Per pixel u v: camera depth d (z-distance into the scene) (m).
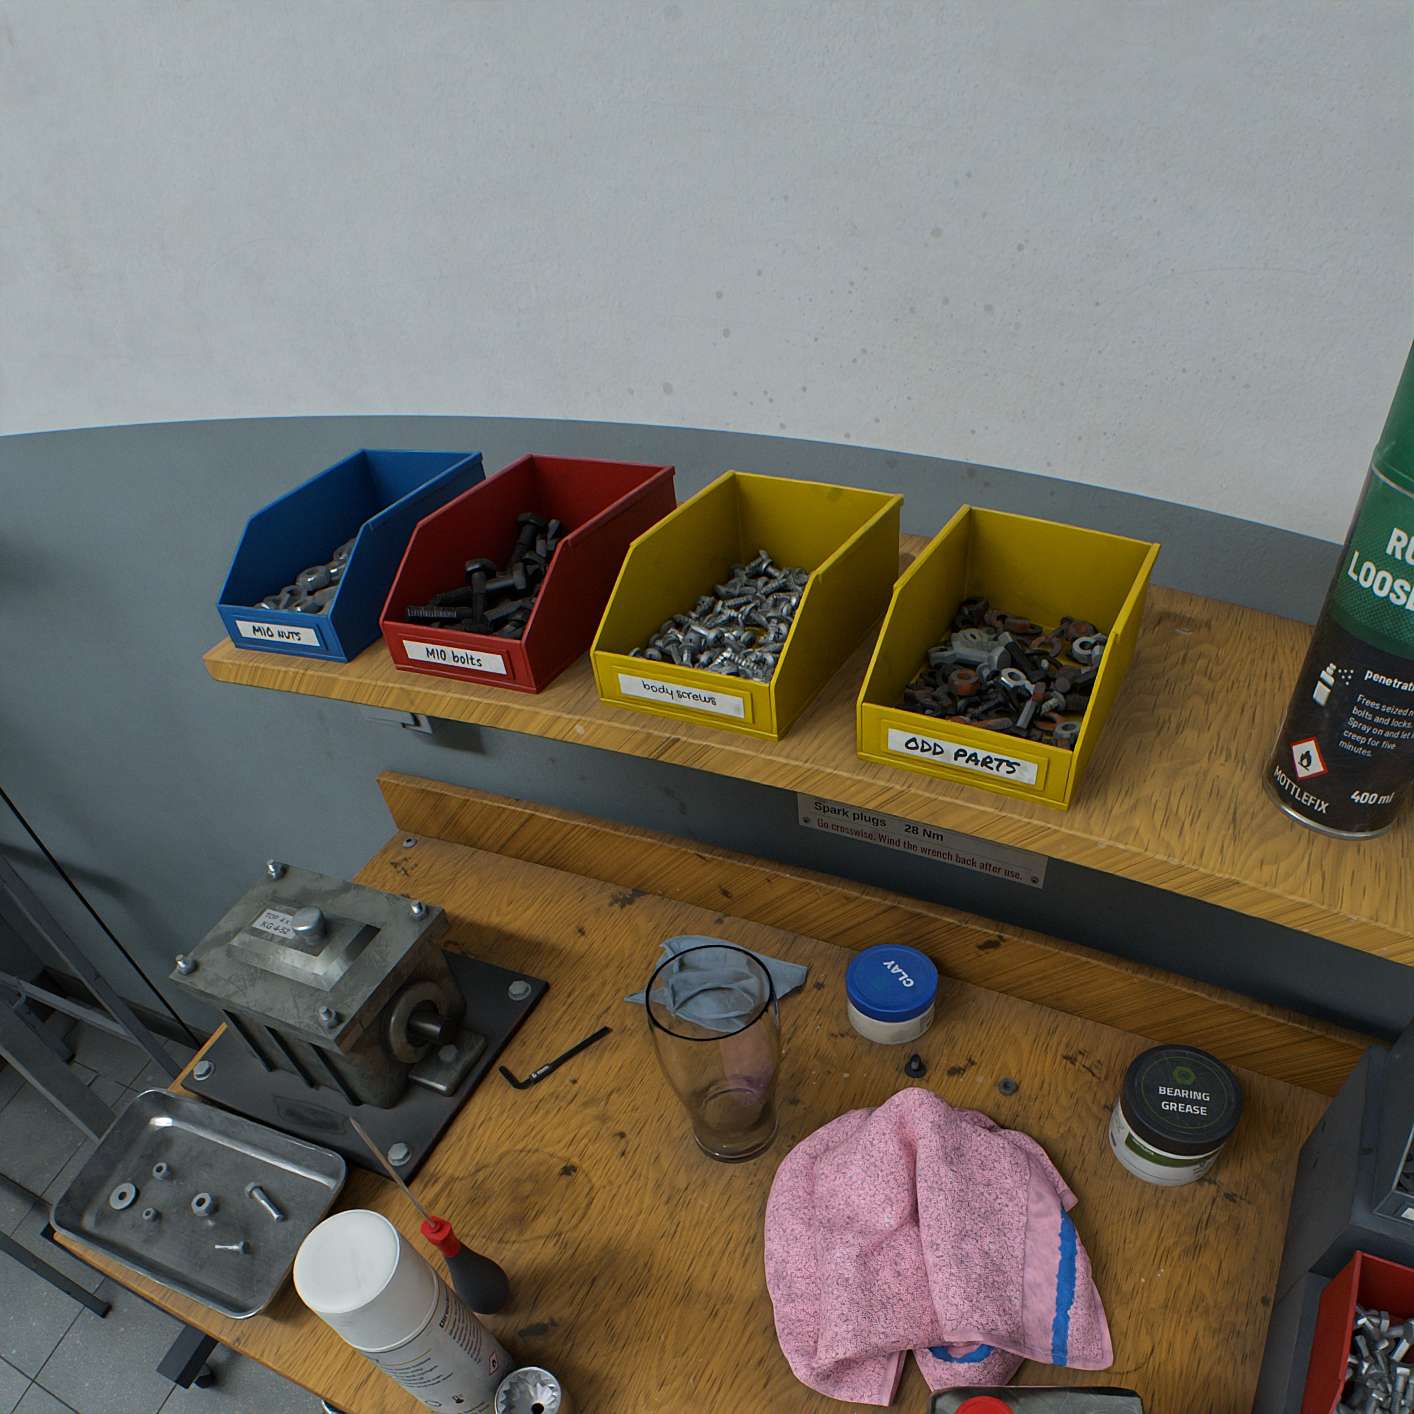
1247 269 0.378
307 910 0.671
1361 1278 0.579
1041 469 0.500
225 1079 0.771
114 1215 0.693
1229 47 0.302
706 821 0.837
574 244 0.463
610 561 0.467
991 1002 0.832
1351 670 0.345
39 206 0.492
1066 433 0.478
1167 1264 0.701
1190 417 0.447
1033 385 0.462
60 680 0.995
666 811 0.844
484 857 0.932
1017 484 0.512
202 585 0.790
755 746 0.431
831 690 0.457
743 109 0.382
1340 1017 0.748
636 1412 0.638
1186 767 0.429
